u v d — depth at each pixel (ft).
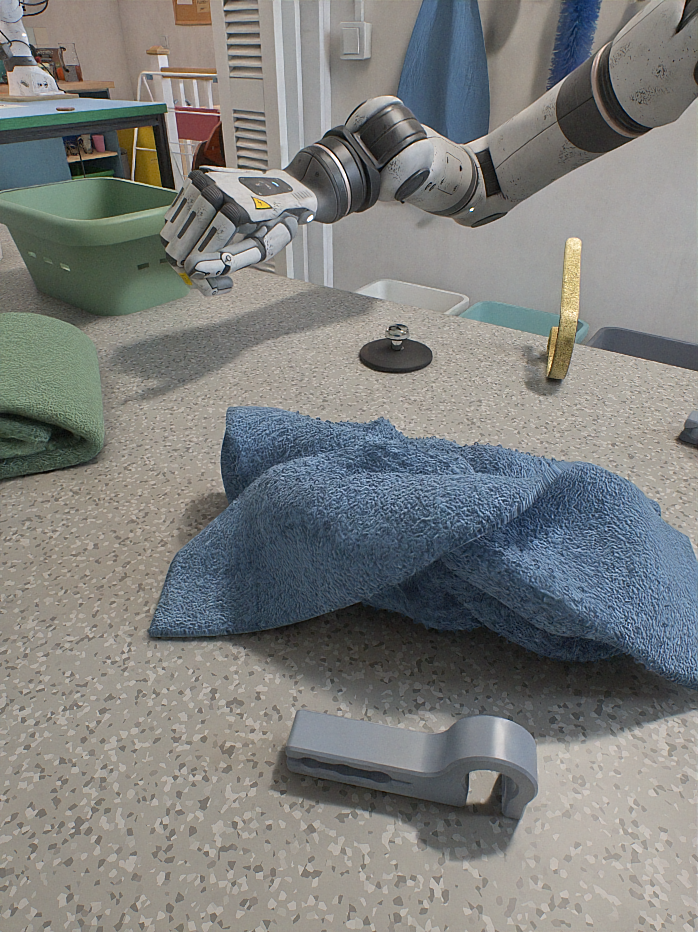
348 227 6.425
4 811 0.679
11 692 0.803
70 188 2.175
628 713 0.780
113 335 1.782
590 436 1.329
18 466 1.194
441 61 5.025
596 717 0.775
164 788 0.700
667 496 1.153
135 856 0.642
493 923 0.593
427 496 0.760
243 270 2.293
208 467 1.229
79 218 2.224
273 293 2.083
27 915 0.598
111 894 0.613
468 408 1.430
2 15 7.499
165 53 11.384
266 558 0.891
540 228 5.337
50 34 13.914
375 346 1.659
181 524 1.084
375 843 0.652
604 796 0.694
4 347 1.275
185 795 0.694
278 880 0.623
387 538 0.762
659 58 1.709
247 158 6.225
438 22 4.928
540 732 0.758
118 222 1.715
